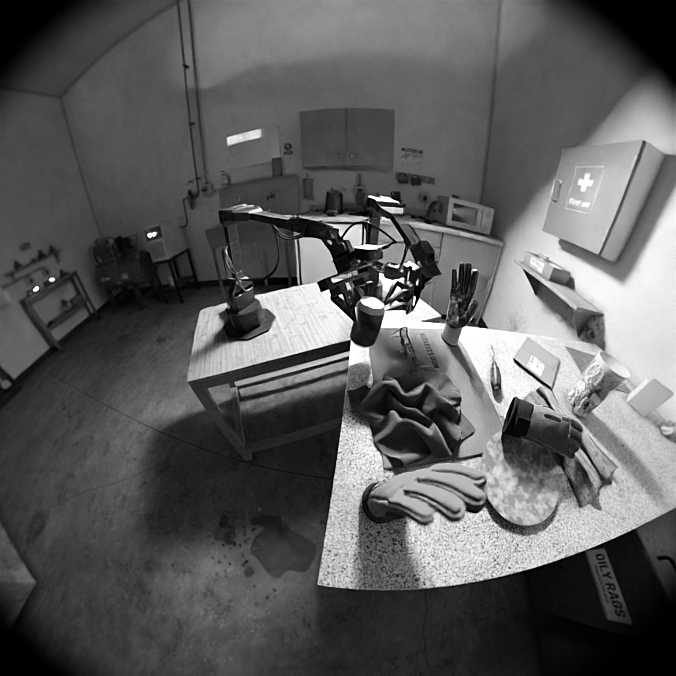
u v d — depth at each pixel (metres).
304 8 0.631
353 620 0.434
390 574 0.202
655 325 0.306
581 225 0.528
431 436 0.349
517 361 0.523
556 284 0.762
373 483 0.296
